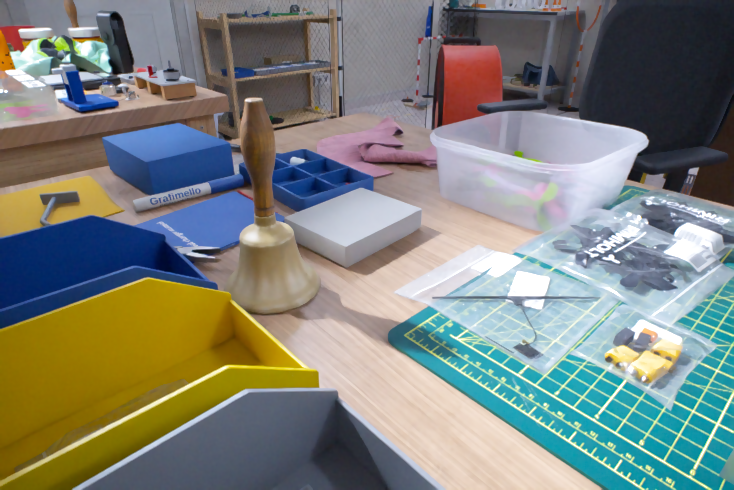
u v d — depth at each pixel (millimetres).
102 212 546
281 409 223
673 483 243
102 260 381
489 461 258
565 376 311
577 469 252
